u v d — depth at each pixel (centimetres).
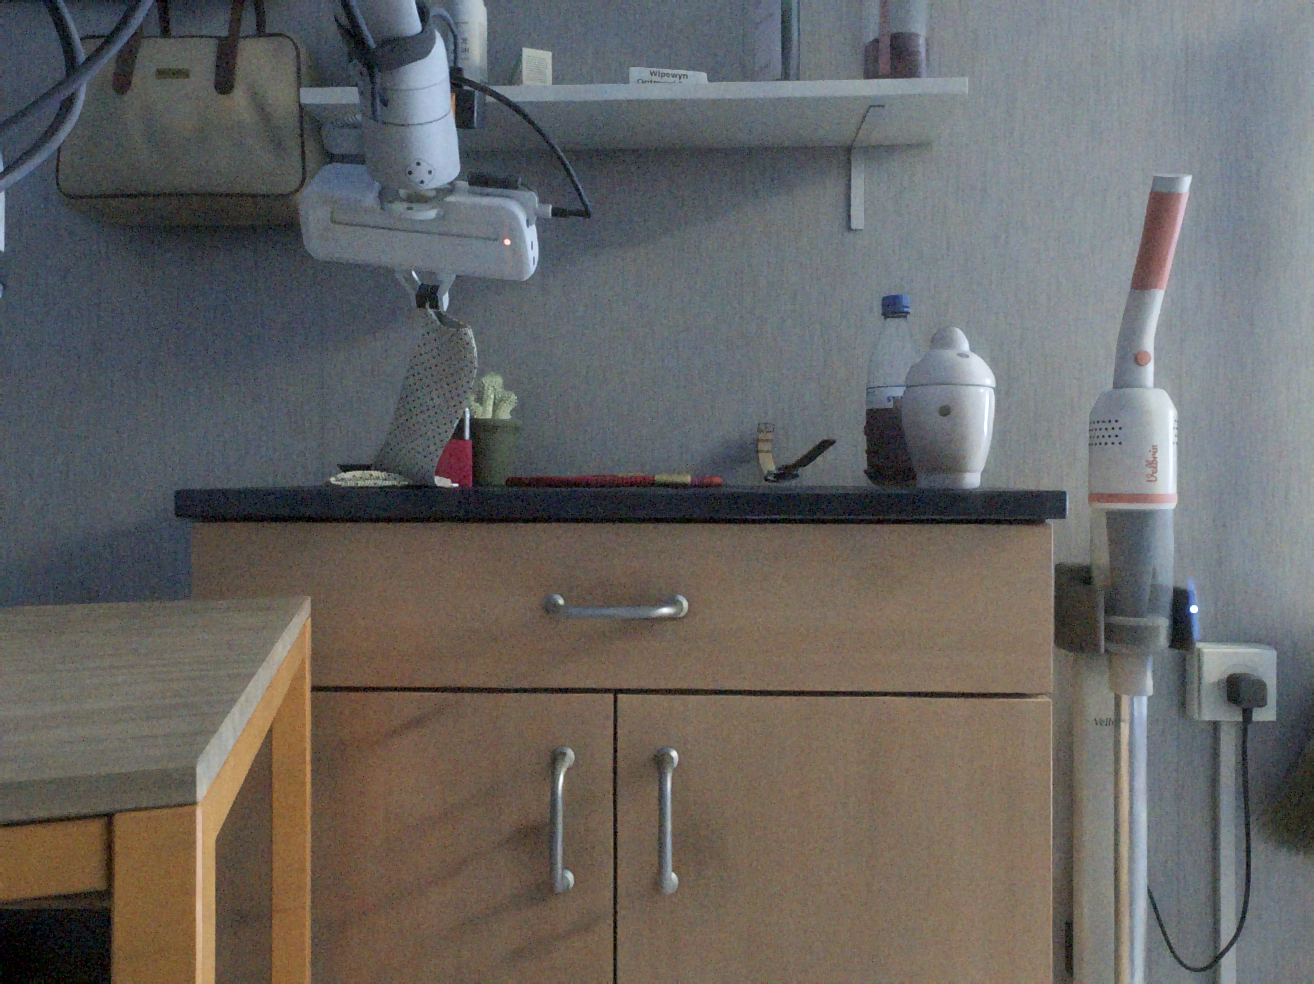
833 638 81.1
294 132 105.3
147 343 116.9
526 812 82.4
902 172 112.9
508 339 115.1
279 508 81.6
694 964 82.1
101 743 35.4
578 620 82.0
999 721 80.7
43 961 115.4
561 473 115.2
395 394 115.8
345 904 83.2
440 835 82.8
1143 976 101.5
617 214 114.3
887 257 113.1
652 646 81.7
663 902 82.1
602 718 82.0
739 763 81.6
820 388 113.7
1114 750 102.9
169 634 59.2
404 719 82.7
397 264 81.2
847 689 81.1
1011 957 81.0
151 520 117.3
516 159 114.7
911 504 79.4
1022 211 112.4
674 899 82.0
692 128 107.2
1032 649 80.4
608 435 114.8
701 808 81.8
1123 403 99.0
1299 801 106.6
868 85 98.1
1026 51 112.1
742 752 81.6
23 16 116.8
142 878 32.7
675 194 114.0
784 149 113.4
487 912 82.7
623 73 114.0
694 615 81.5
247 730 44.7
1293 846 105.4
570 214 78.3
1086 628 101.6
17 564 118.1
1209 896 112.9
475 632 82.3
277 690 56.4
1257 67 111.1
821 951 81.6
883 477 94.6
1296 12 110.8
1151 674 101.0
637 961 82.3
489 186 77.2
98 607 71.2
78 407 117.4
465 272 81.4
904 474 93.1
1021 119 112.2
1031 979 80.9
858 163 112.8
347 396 116.1
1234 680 107.2
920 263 113.0
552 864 78.0
